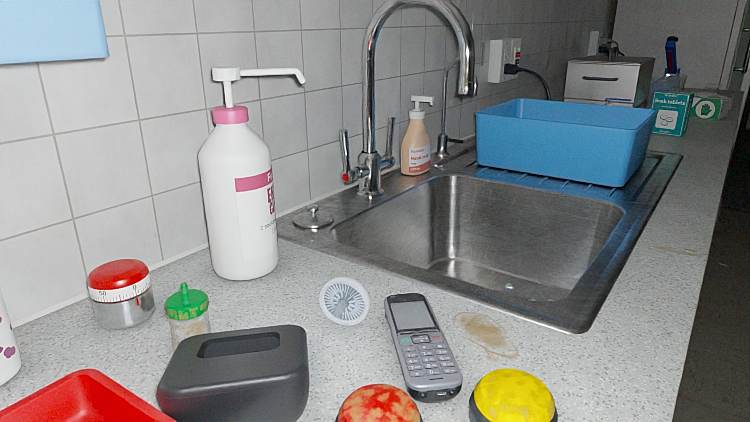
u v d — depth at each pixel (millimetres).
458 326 553
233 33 717
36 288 570
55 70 542
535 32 1695
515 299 600
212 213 623
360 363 494
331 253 721
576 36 2093
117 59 593
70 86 557
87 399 426
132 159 632
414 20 1087
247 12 729
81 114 572
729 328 2094
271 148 821
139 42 610
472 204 1077
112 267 555
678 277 653
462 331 544
